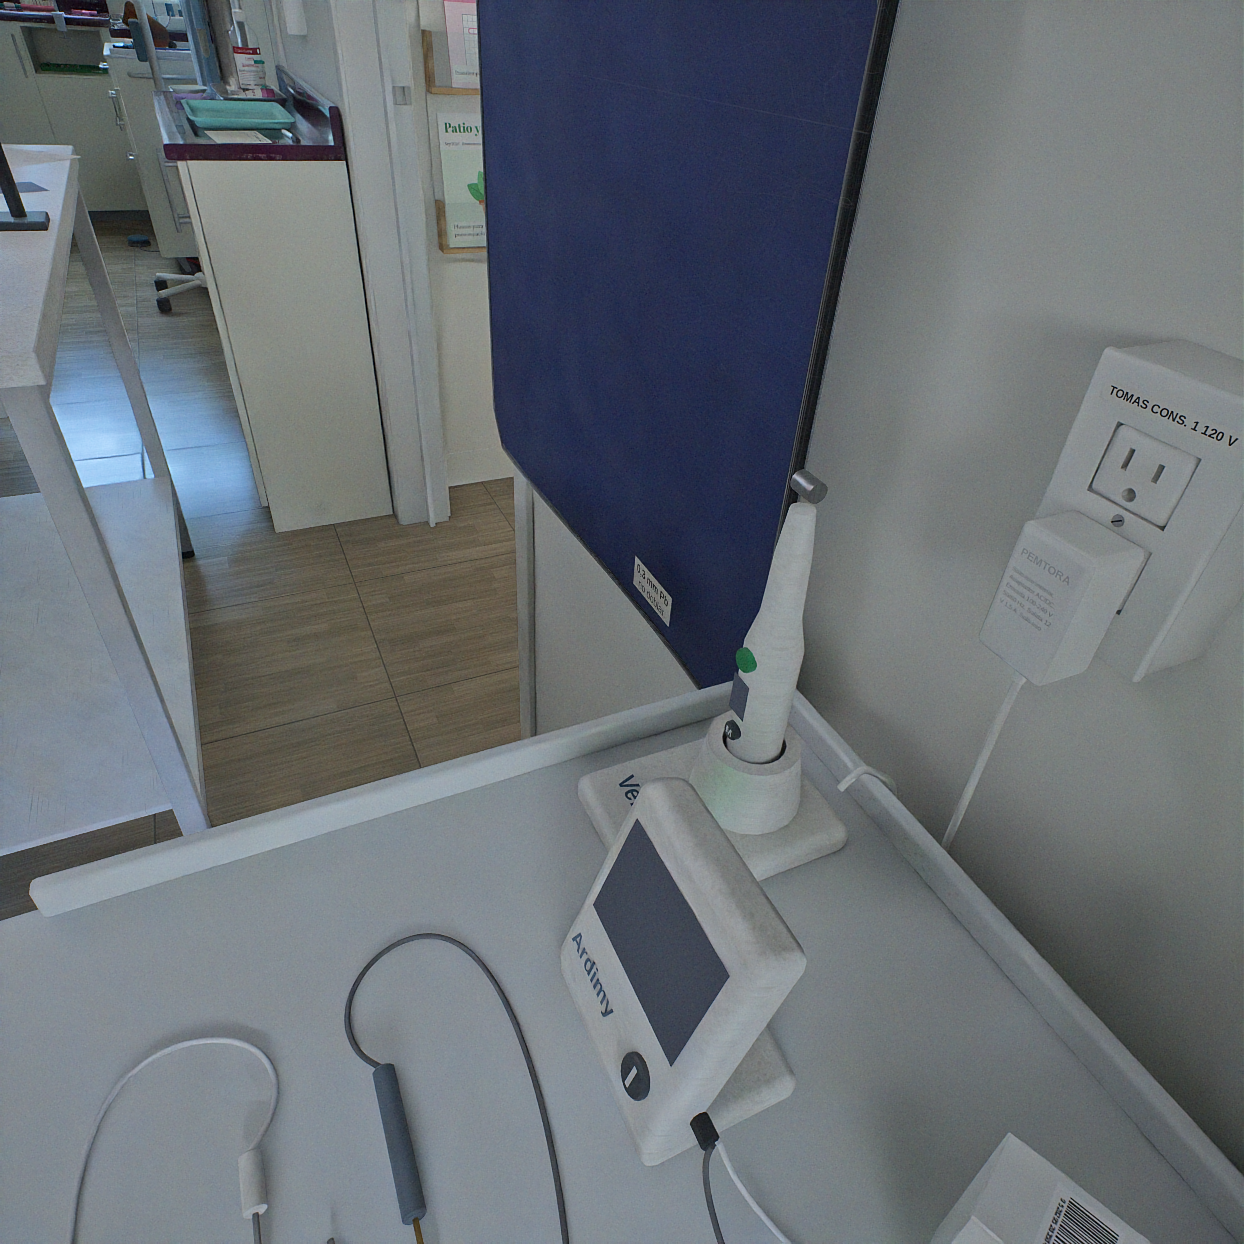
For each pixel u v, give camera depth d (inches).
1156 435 12.11
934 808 20.87
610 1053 12.82
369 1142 12.56
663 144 22.51
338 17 63.76
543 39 27.54
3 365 31.22
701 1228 11.93
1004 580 13.57
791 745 16.64
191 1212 11.78
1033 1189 9.66
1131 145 13.29
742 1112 12.77
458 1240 11.67
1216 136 12.23
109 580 37.71
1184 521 12.01
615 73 23.93
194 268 154.42
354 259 75.97
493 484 98.81
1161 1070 16.54
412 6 71.37
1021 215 15.24
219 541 85.63
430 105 75.47
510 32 29.79
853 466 20.85
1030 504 16.35
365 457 86.98
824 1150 12.82
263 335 76.34
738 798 16.27
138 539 68.94
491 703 68.67
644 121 23.12
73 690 54.50
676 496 26.48
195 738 51.79
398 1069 13.39
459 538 88.78
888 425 19.43
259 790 60.11
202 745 63.26
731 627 24.95
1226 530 11.62
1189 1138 12.60
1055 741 17.04
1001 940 15.14
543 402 35.10
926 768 20.82
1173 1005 15.96
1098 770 16.27
